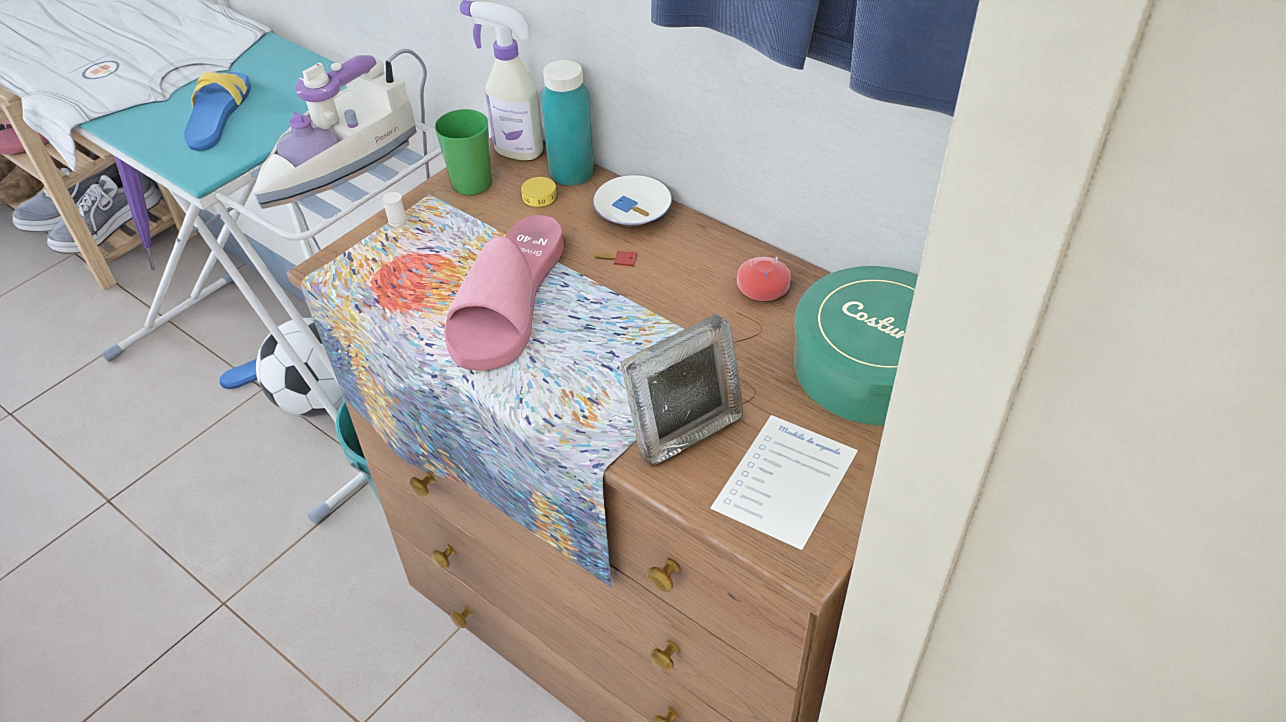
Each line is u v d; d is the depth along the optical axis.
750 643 1.179
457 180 1.459
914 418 0.659
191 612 1.990
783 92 1.227
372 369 1.347
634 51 1.343
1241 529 0.559
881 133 1.172
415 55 1.523
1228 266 0.476
